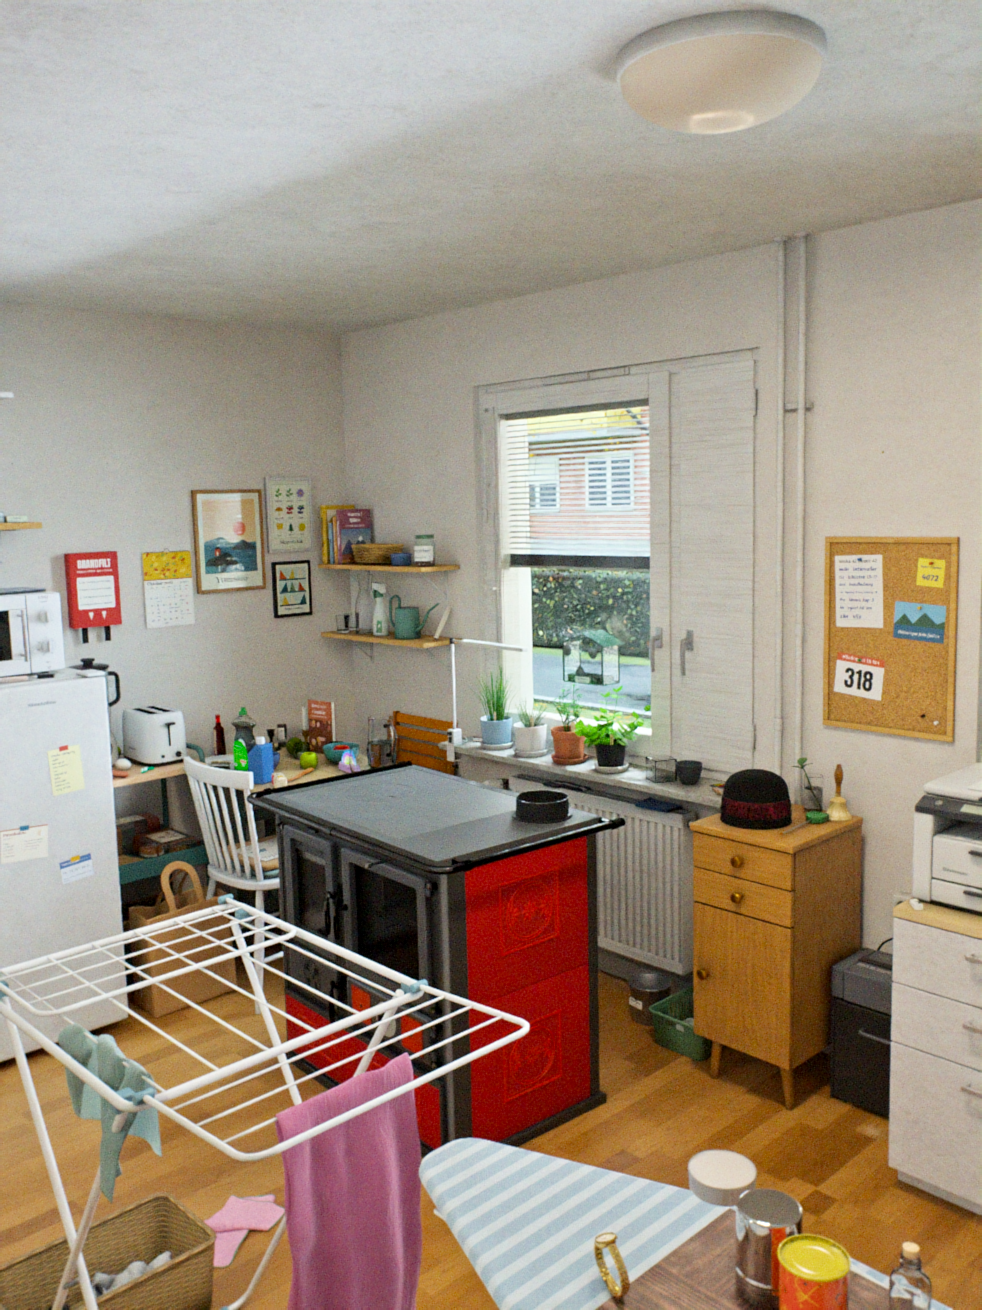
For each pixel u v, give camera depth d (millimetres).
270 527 4815
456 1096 2957
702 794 3623
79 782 3671
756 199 2914
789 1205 1205
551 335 4101
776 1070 3471
